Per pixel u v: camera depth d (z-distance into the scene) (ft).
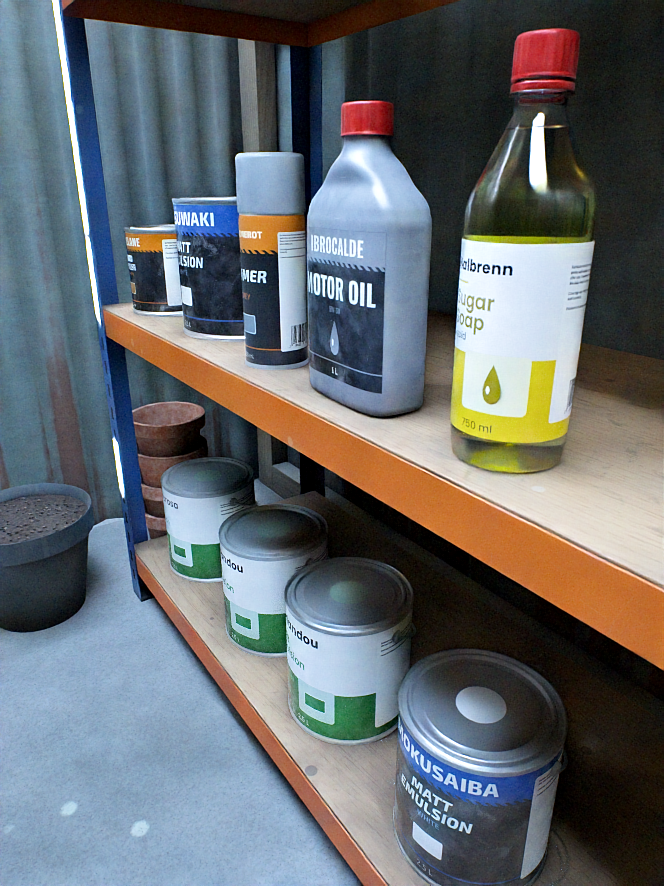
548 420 1.295
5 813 2.512
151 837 2.418
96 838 2.415
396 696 2.428
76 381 4.286
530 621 3.252
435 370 2.093
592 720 2.522
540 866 1.953
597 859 2.002
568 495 1.247
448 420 1.648
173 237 2.855
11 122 3.665
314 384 1.864
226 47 4.185
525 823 1.790
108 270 3.242
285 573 2.716
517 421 1.287
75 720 2.950
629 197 2.448
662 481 1.305
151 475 3.868
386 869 1.975
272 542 2.802
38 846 2.386
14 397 4.117
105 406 4.443
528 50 1.127
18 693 3.108
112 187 4.057
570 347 1.258
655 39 2.256
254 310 2.051
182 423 3.740
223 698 3.074
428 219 1.525
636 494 1.251
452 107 3.067
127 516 3.615
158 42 3.970
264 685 2.705
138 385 4.534
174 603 3.249
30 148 3.725
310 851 2.365
